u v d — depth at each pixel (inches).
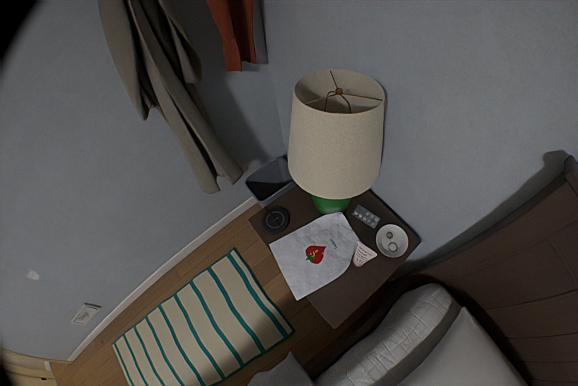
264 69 29.21
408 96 15.45
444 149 15.86
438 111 14.06
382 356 18.78
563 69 4.20
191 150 25.08
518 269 12.66
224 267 46.76
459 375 13.27
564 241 7.63
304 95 16.25
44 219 12.87
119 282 34.02
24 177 7.47
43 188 11.37
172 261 44.97
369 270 23.81
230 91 28.26
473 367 13.33
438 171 17.89
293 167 18.04
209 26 18.09
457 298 23.08
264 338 39.61
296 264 24.14
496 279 15.57
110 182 21.89
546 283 10.15
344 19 14.15
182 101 18.92
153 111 21.29
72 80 8.92
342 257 24.52
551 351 10.28
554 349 9.85
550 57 4.53
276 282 45.66
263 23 22.31
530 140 8.85
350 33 14.97
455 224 19.70
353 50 16.26
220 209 46.82
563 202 6.89
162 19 12.28
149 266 39.76
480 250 15.34
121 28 8.13
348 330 31.80
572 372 6.65
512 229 11.40
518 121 8.96
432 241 24.73
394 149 21.08
